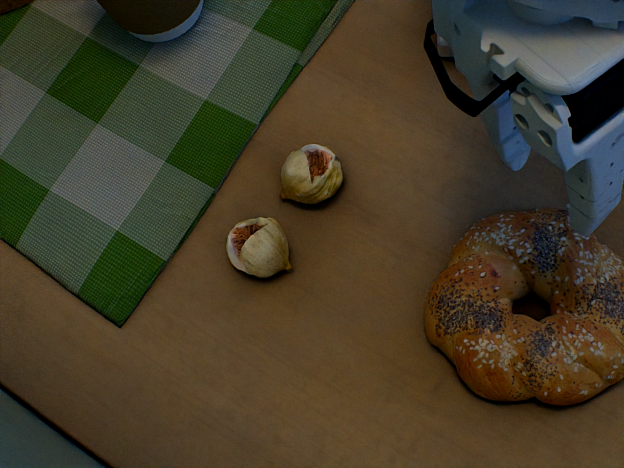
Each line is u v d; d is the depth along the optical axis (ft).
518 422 1.501
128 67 1.752
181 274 1.638
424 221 1.611
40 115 1.748
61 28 1.795
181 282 1.634
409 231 1.610
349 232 1.622
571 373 1.430
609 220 1.573
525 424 1.499
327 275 1.606
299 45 1.717
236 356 1.587
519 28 0.972
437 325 1.490
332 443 1.528
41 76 1.771
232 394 1.570
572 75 0.937
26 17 1.814
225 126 1.690
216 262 1.636
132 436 1.570
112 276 1.636
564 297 1.466
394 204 1.626
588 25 0.964
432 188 1.626
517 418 1.503
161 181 1.677
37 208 1.689
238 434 1.550
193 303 1.621
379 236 1.614
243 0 1.759
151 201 1.667
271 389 1.564
